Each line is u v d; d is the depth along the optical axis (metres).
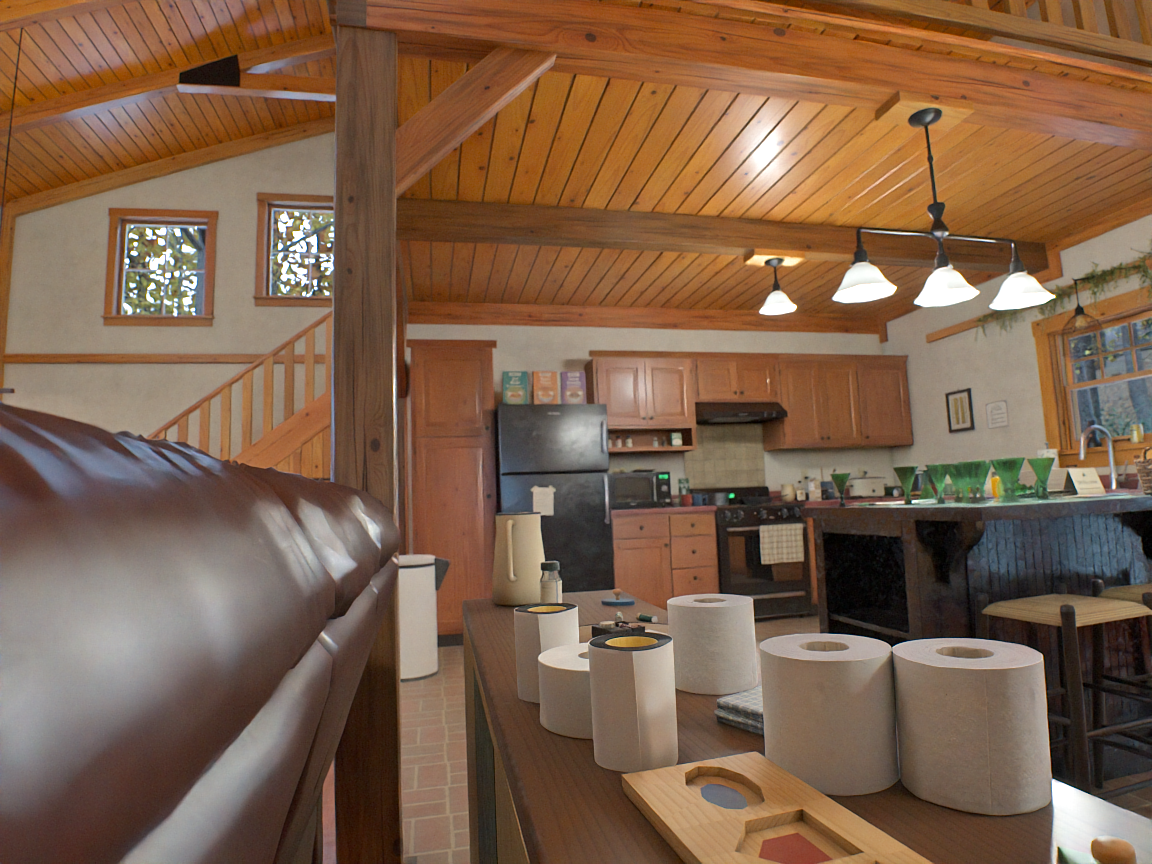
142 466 0.245
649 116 2.905
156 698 0.163
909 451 6.004
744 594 5.071
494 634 1.168
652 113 2.883
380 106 2.009
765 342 6.085
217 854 0.214
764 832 0.428
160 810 0.160
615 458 5.647
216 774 0.240
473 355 4.855
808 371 5.774
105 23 5.395
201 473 0.322
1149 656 2.169
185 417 6.343
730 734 0.628
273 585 0.303
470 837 1.468
